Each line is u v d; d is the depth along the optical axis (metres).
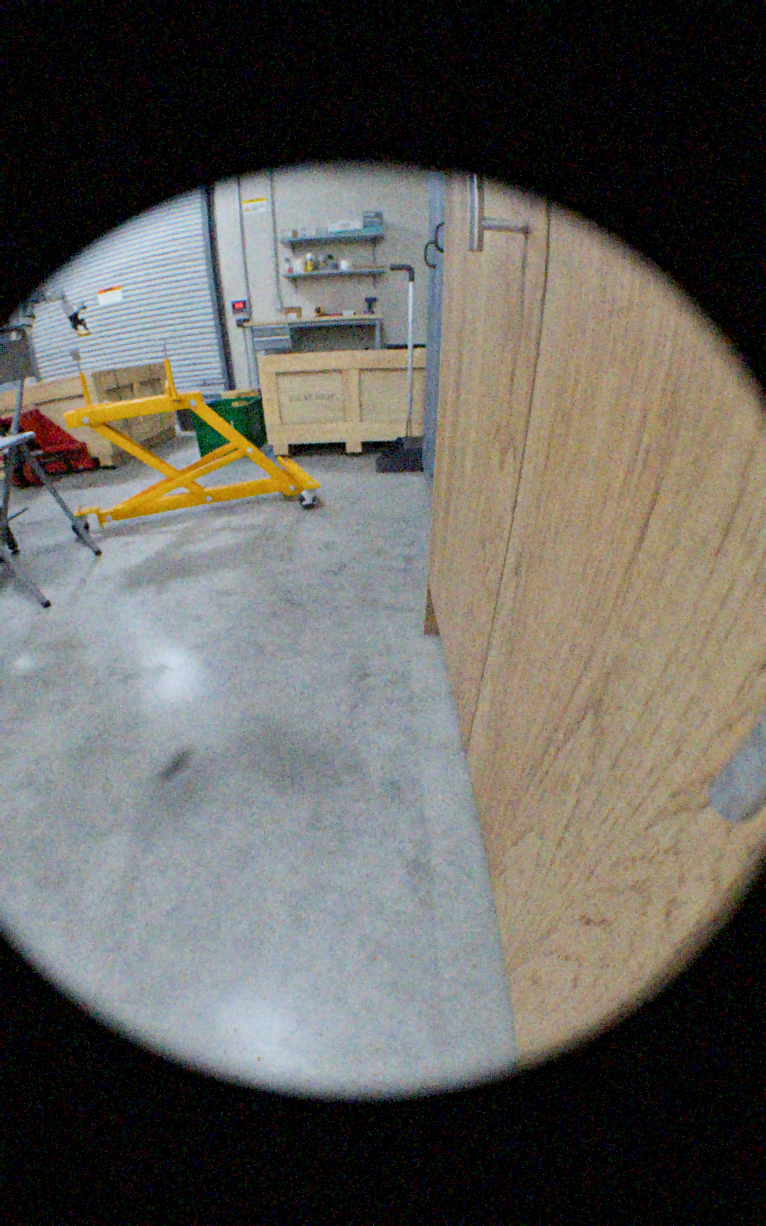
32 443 2.399
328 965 0.456
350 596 1.138
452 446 0.586
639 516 0.166
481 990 0.426
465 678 0.523
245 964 0.456
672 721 0.146
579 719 0.224
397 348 3.992
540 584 0.280
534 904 0.277
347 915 0.504
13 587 1.270
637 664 0.170
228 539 1.489
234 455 1.600
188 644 0.983
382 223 3.913
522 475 0.308
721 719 0.121
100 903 0.508
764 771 0.064
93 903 0.507
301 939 0.481
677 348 0.129
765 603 0.103
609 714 0.193
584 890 0.207
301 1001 0.424
